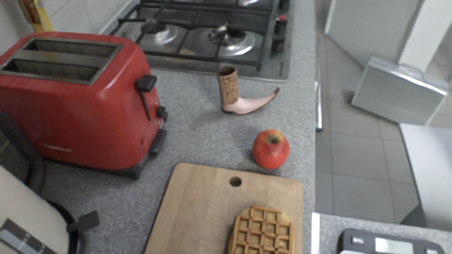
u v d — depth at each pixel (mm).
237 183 504
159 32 796
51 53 447
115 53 442
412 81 1564
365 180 1539
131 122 447
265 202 462
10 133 373
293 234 410
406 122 1746
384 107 1770
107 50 466
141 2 938
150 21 838
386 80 1652
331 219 457
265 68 711
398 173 1560
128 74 426
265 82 685
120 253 429
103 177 519
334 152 1667
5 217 294
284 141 494
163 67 723
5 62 437
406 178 1537
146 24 826
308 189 493
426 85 1533
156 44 792
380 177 1548
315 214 462
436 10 1596
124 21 821
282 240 404
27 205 334
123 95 416
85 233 450
